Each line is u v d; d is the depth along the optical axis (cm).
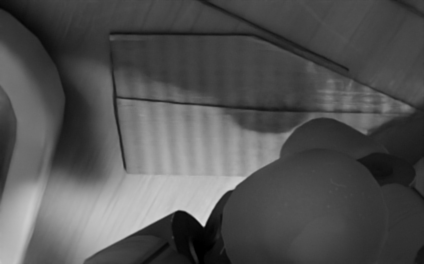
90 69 20.4
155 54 19.7
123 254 10.6
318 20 18.9
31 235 22.9
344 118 20.1
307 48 19.4
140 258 10.7
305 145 17.2
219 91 20.0
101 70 20.3
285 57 19.4
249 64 19.5
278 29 19.2
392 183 15.6
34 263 24.7
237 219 11.0
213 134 20.7
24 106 18.8
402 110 19.9
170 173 21.8
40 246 24.2
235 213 11.1
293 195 10.0
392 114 19.9
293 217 9.9
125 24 19.5
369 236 10.1
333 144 16.8
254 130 20.5
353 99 19.8
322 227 9.8
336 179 10.1
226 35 19.4
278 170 10.4
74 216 23.4
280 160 10.7
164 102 20.4
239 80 19.8
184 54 19.6
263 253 10.4
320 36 19.2
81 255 24.3
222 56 19.5
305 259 9.9
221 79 19.8
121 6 19.2
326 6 18.7
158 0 19.0
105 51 20.0
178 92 20.2
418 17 18.6
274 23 19.1
